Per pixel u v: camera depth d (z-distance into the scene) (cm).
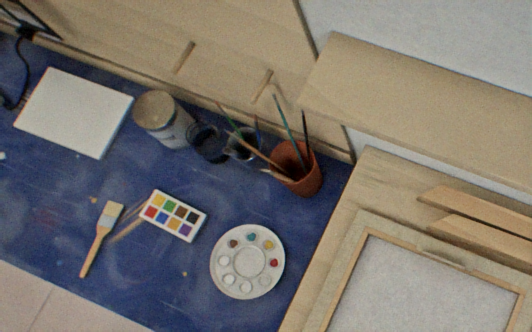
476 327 87.7
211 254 106.6
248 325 102.5
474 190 93.8
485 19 49.1
